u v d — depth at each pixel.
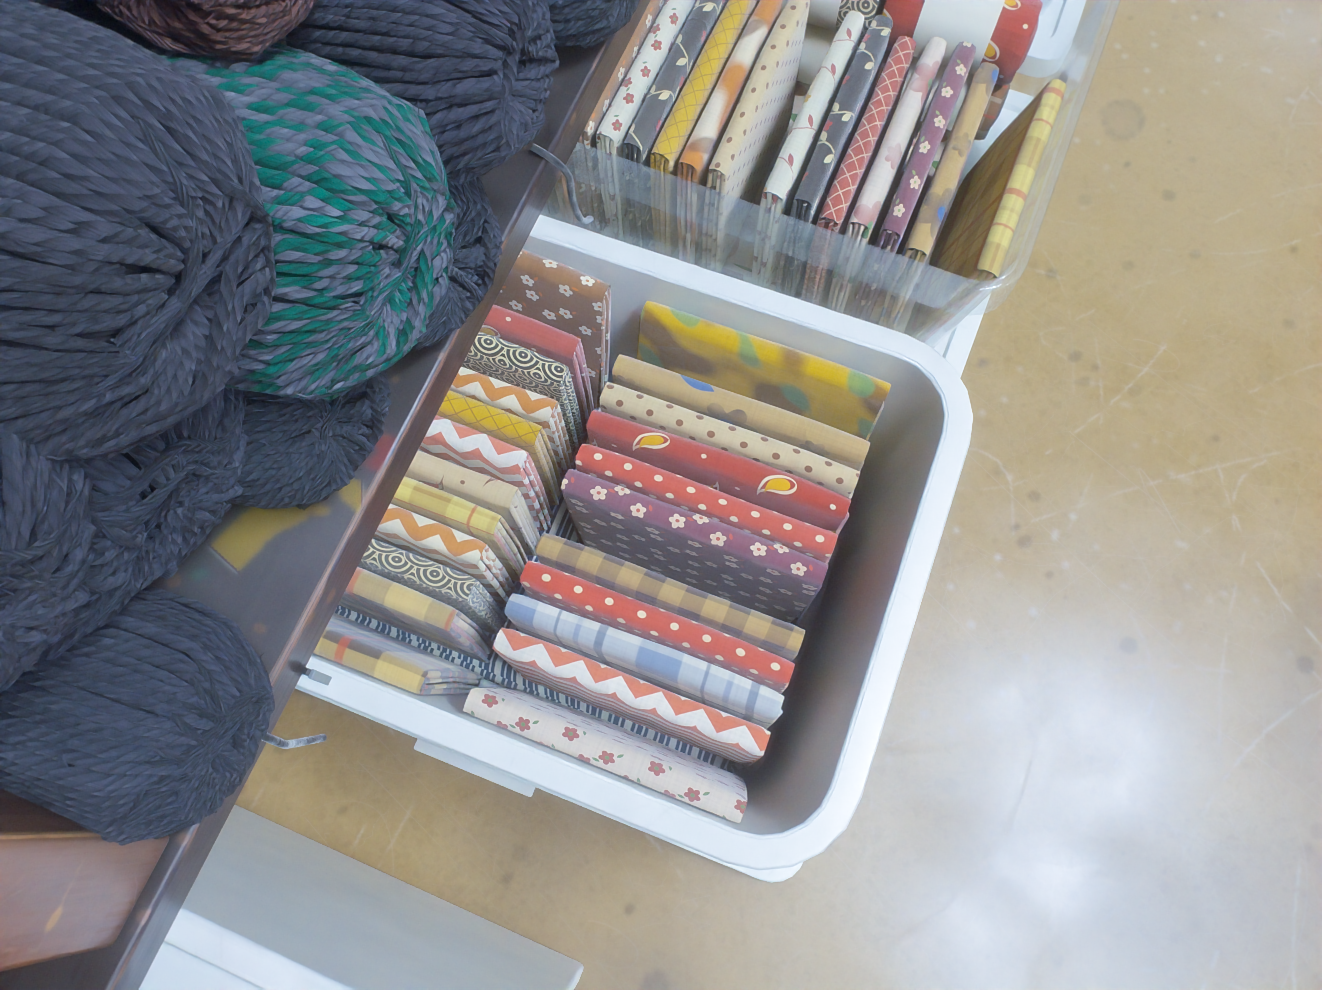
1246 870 0.577
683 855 0.585
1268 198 0.725
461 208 0.340
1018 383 0.681
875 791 0.595
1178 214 0.722
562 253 0.531
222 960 0.338
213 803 0.302
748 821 0.459
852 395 0.517
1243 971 0.560
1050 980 0.560
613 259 0.522
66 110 0.173
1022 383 0.680
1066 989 0.558
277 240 0.236
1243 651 0.618
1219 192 0.728
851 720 0.443
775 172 0.549
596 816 0.593
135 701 0.274
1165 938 0.566
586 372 0.551
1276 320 0.693
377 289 0.261
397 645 0.524
